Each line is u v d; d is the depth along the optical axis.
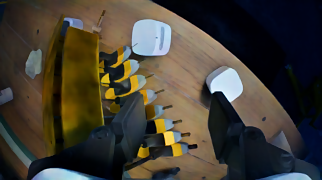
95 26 0.258
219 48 0.258
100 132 0.061
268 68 1.030
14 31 0.304
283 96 1.082
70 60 0.162
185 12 1.006
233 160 0.052
